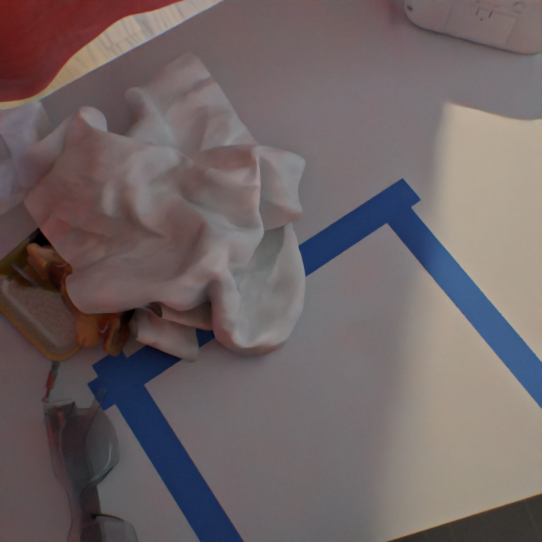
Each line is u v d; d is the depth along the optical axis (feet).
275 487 1.668
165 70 1.946
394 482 1.678
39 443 1.690
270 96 2.043
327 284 1.847
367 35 2.126
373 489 1.671
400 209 1.926
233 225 1.688
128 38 5.387
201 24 2.126
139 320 1.666
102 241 1.687
